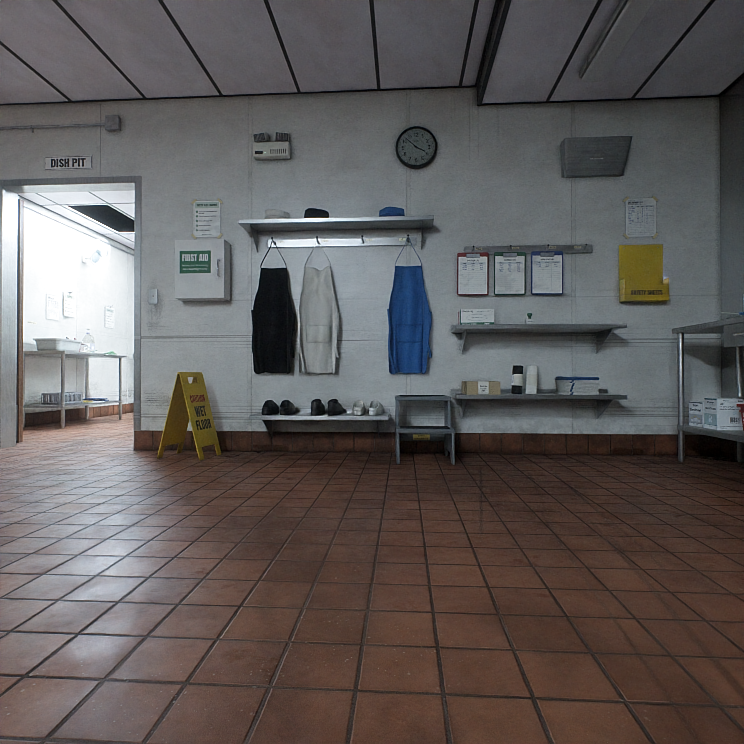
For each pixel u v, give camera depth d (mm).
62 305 6403
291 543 1738
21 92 3879
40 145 4036
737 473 2995
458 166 3808
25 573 1473
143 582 1408
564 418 3738
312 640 1099
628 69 3359
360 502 2304
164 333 3952
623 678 961
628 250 3711
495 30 3041
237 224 3920
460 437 3781
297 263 3885
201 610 1240
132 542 1748
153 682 948
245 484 2688
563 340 3743
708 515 2089
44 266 6082
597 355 3726
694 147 3693
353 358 3849
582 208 3743
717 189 3679
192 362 3934
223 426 3913
